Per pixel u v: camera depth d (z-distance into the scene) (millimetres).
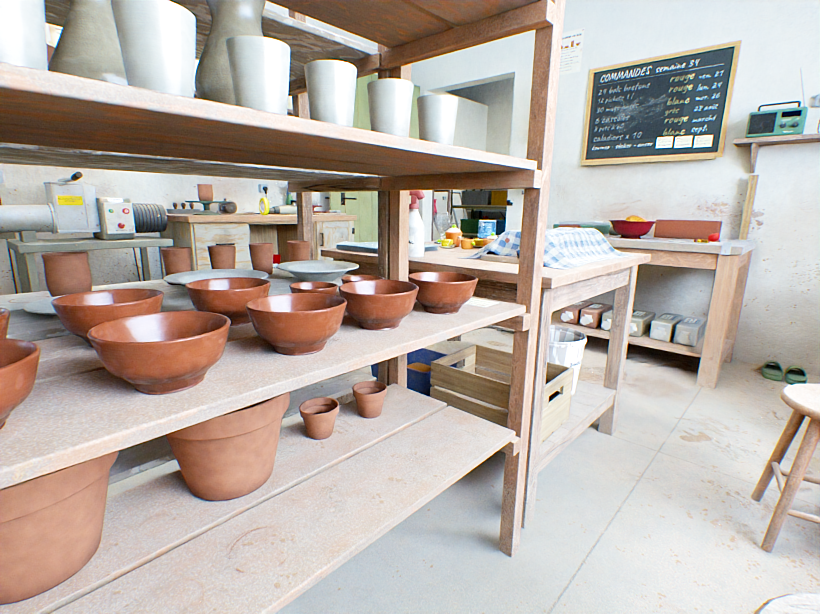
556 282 1155
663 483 1602
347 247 1735
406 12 987
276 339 662
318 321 660
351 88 691
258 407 811
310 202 1683
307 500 872
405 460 1015
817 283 2623
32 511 590
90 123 502
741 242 2590
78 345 727
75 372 614
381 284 934
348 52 1250
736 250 2287
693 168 2949
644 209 3187
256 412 810
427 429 1159
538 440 1329
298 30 1098
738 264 2338
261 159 869
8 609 629
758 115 2549
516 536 1247
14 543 600
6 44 406
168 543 756
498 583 1163
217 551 740
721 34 2743
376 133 642
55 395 538
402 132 781
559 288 1290
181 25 490
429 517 1406
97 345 502
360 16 1011
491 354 1778
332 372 653
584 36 3278
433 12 985
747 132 2595
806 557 1268
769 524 1285
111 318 675
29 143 685
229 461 827
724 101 2775
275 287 1267
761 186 2727
